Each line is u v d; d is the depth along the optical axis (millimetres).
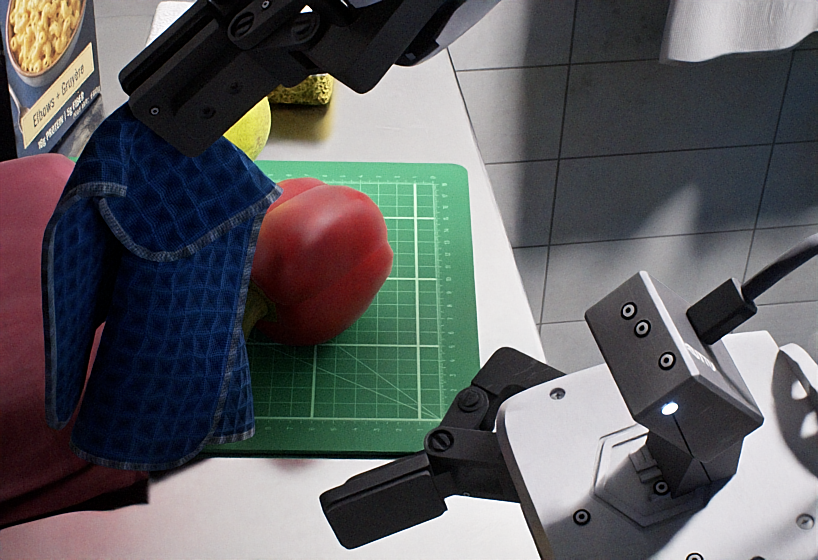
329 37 465
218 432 595
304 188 752
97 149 488
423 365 752
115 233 516
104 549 666
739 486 485
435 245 821
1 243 783
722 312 448
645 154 1405
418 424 722
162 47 497
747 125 1401
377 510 537
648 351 437
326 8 477
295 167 870
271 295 713
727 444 454
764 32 1229
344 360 754
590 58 1327
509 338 773
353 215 734
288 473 701
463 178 866
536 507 496
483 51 1306
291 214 721
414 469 529
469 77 1321
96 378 544
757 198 1459
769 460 489
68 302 516
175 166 515
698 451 452
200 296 549
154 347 541
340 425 721
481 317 784
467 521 683
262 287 713
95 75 913
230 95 492
